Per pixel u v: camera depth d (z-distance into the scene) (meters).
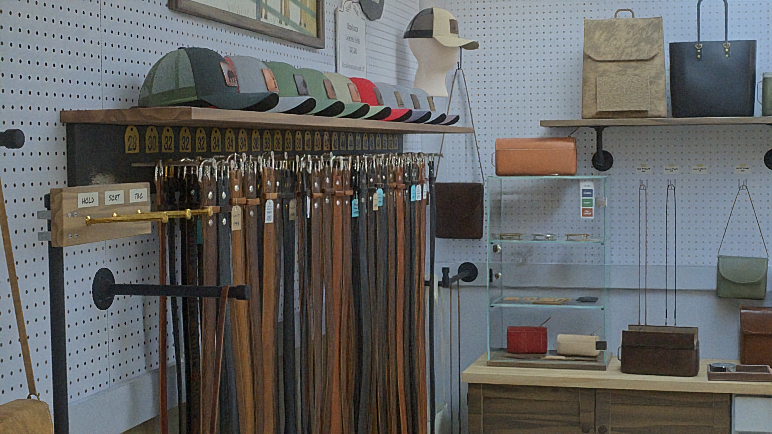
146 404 2.250
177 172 2.316
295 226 3.116
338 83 2.952
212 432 2.000
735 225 4.156
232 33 2.701
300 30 3.125
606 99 4.040
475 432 4.039
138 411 2.218
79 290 2.045
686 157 4.191
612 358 4.245
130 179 2.188
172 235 2.266
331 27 3.407
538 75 4.326
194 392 2.262
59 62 1.979
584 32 4.072
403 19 4.205
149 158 2.262
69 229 1.594
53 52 1.961
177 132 2.381
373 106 2.958
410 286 3.635
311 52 3.237
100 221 1.633
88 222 1.637
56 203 1.581
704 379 3.833
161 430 2.195
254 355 2.376
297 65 3.128
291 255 2.699
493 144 4.387
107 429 2.103
